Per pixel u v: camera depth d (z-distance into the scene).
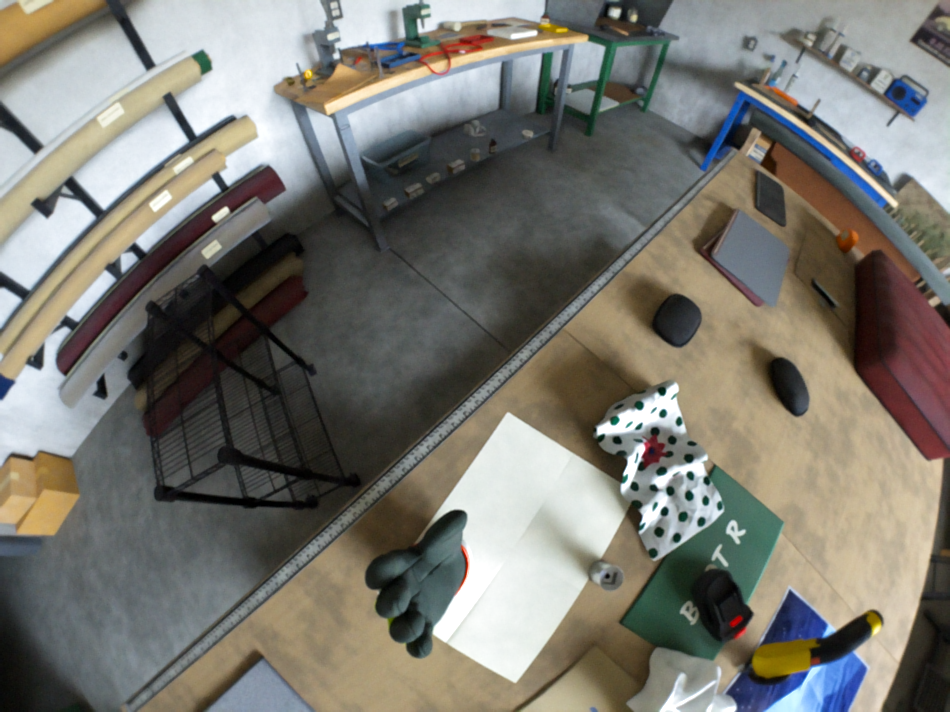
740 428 0.493
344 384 1.426
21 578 0.758
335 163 1.663
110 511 1.076
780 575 0.383
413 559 0.302
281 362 1.464
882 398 0.497
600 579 0.367
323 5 0.793
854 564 0.367
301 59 1.059
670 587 0.393
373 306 1.594
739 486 0.451
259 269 1.574
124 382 1.352
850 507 0.417
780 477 0.454
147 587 0.952
